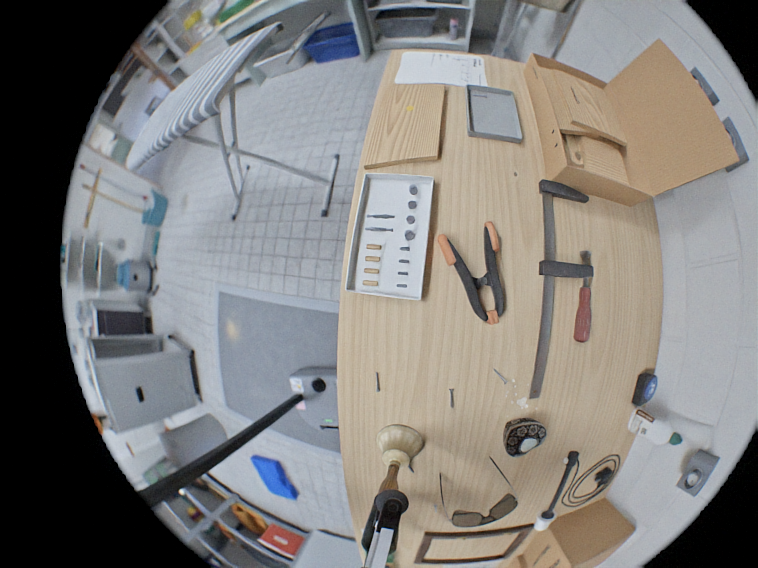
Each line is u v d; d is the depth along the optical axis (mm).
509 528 269
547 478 298
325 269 1110
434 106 383
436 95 388
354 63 1326
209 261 1122
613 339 337
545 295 338
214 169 1223
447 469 310
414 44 1301
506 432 302
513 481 301
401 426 318
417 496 299
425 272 357
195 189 1207
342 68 1320
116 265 577
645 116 265
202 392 989
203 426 787
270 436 971
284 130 1240
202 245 1139
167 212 1194
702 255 226
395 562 245
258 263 1117
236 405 989
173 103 283
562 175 333
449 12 1123
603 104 341
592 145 355
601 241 362
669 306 325
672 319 308
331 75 1310
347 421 324
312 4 873
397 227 363
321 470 946
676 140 202
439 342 343
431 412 327
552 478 297
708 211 197
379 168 381
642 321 340
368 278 353
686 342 247
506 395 329
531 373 334
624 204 369
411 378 335
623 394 319
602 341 338
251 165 1209
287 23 1000
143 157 268
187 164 1257
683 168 203
